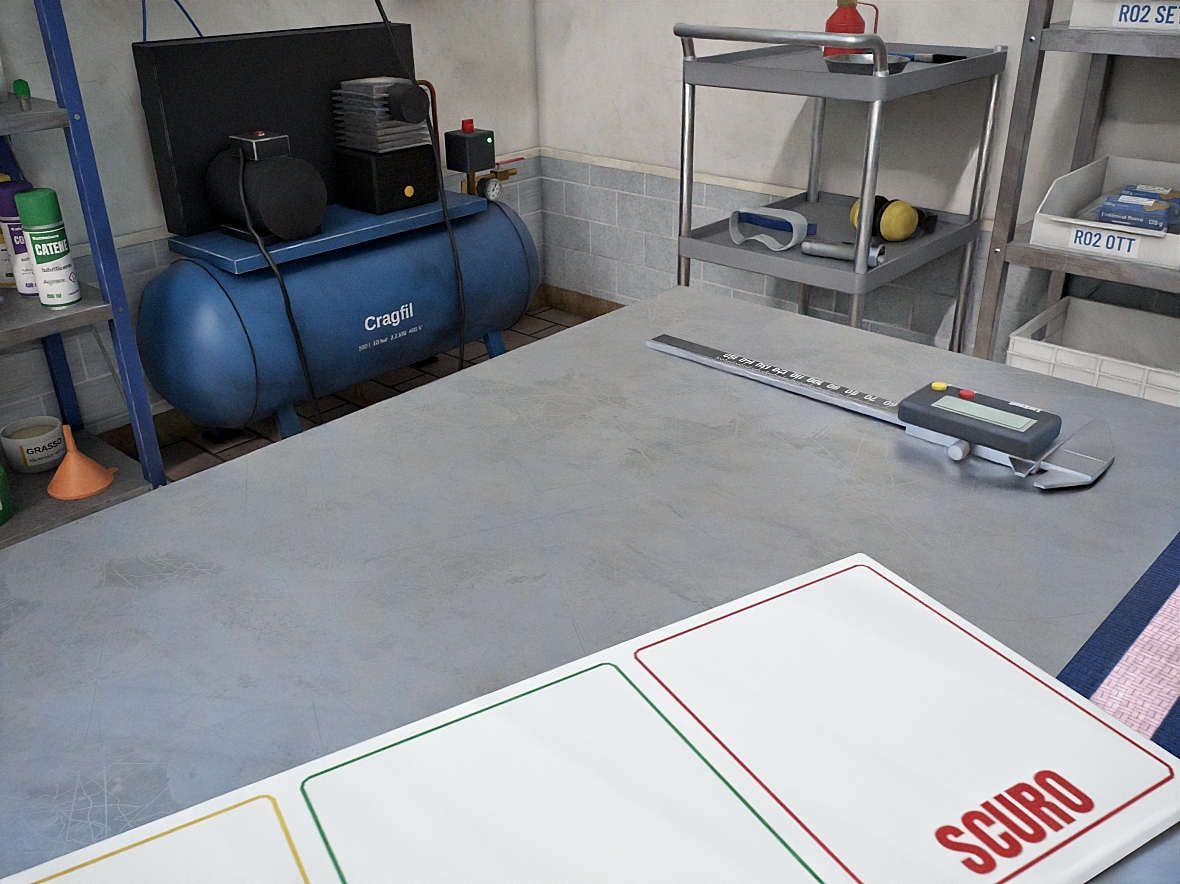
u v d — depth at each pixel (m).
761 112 2.500
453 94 2.734
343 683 0.308
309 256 2.157
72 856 0.240
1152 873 0.243
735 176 2.611
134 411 1.916
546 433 0.459
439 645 0.324
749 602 0.326
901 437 0.452
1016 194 1.781
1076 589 0.347
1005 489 0.409
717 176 2.639
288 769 0.276
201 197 2.140
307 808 0.252
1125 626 0.326
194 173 2.114
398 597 0.347
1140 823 0.244
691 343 0.546
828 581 0.336
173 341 1.999
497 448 0.446
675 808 0.251
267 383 2.066
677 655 0.303
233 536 0.384
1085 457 0.421
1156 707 0.292
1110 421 0.464
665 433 0.458
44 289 1.780
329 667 0.314
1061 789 0.254
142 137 2.158
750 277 2.678
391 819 0.249
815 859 0.236
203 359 1.997
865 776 0.259
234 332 1.999
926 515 0.392
